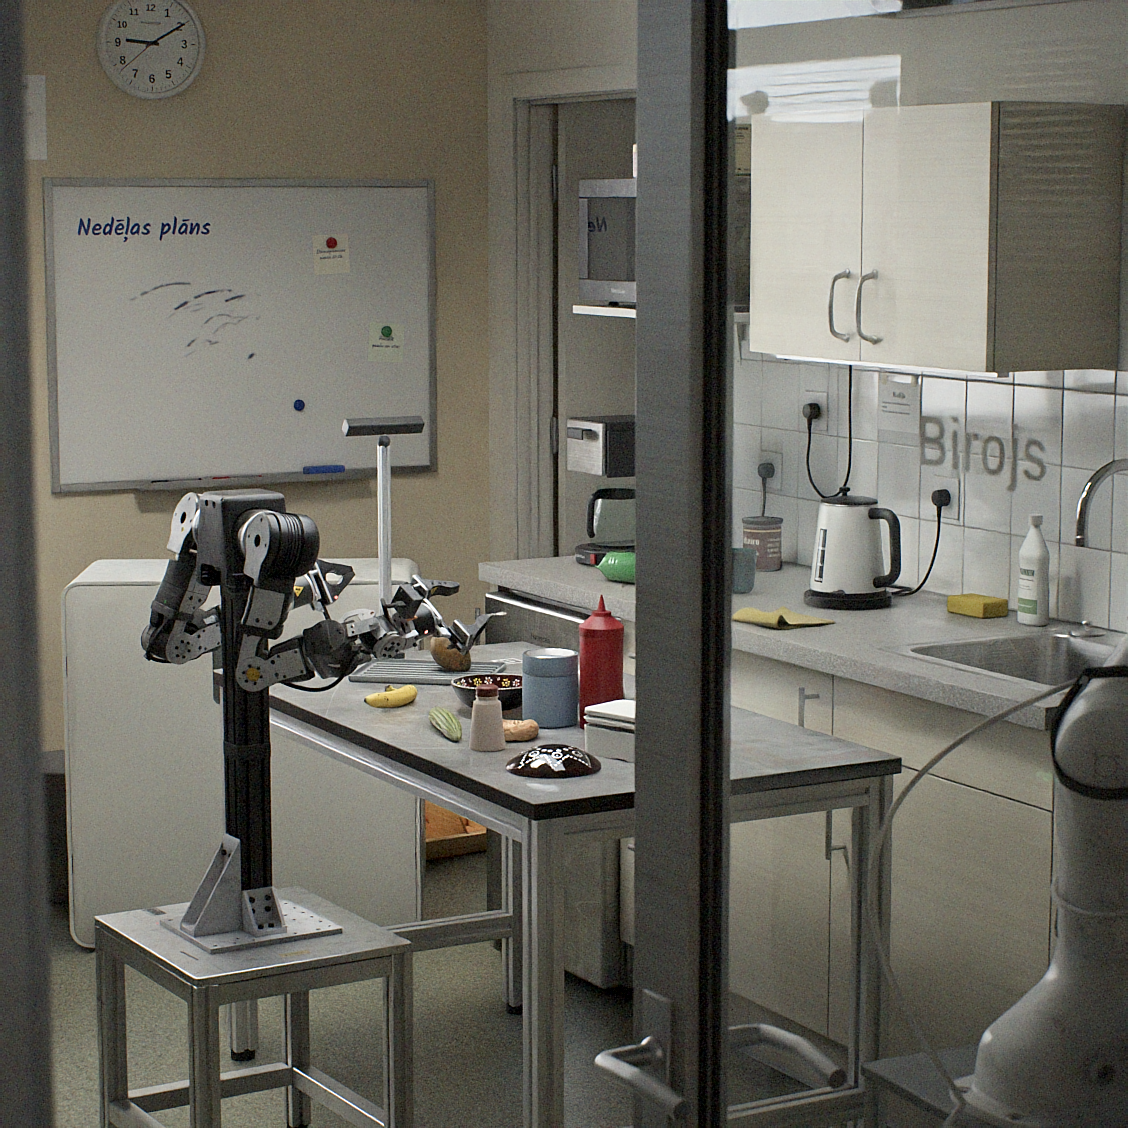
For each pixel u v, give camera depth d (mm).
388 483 5319
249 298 6861
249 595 4323
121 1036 4656
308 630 4333
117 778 6021
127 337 6708
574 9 6701
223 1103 5057
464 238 7164
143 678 5991
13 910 925
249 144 6820
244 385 6884
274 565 4296
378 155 7006
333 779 6039
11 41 901
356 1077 5210
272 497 4431
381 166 7014
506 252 7087
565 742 4524
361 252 7004
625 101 7362
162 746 6014
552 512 7215
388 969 4465
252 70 6799
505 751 4449
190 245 6762
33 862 942
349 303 7005
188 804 6035
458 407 7218
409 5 6997
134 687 5993
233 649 4331
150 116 6677
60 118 6561
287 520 4306
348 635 4312
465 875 6787
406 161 7049
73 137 6584
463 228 7158
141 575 6050
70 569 6719
